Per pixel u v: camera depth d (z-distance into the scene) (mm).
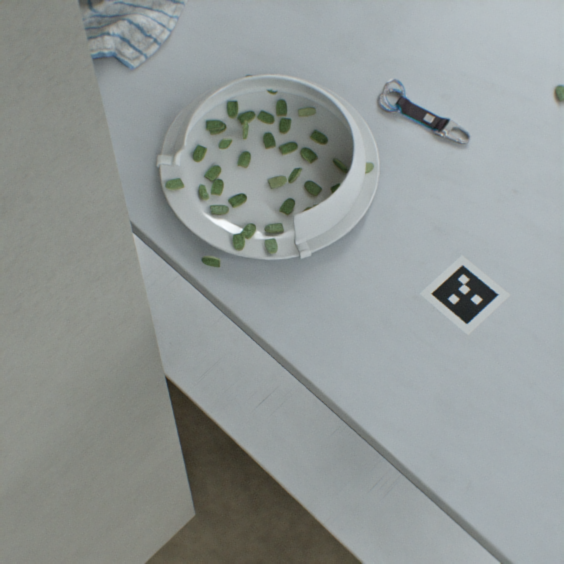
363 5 1370
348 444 1799
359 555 1716
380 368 1144
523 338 1162
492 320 1171
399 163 1263
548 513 1076
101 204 960
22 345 1030
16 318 986
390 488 1766
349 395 1129
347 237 1217
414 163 1263
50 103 806
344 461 1785
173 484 1733
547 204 1239
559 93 1305
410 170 1258
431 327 1166
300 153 1258
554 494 1084
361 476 1774
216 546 1950
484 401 1128
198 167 1248
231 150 1259
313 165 1251
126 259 1069
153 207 1232
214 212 1212
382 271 1197
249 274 1194
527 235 1220
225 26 1352
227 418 1817
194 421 2057
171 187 1218
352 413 1120
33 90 781
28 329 1017
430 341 1159
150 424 1455
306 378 1139
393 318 1171
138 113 1291
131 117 1288
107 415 1315
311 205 1226
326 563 1938
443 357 1150
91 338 1132
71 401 1205
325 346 1155
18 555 1417
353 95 1307
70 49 781
